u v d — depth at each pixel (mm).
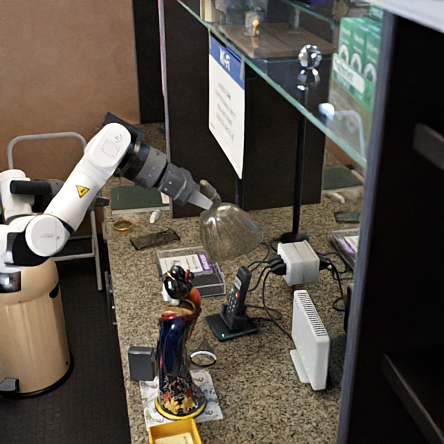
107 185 2549
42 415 2535
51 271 2515
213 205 1418
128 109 3462
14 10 3118
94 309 3187
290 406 1431
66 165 3531
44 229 1170
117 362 2820
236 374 1529
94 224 3285
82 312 3165
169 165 1370
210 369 1546
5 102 3308
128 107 3457
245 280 1622
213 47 1246
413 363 648
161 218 2280
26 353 2535
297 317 1549
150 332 1681
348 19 880
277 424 1382
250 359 1578
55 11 3159
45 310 2512
